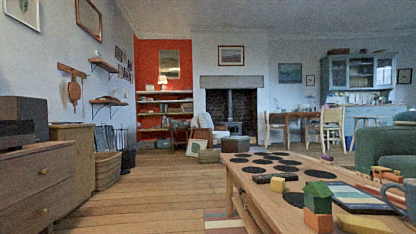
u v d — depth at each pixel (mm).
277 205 514
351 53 4598
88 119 2125
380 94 4621
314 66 4539
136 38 4113
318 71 4548
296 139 4511
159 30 4065
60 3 1763
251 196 600
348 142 3348
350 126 4101
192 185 1810
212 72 4021
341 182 645
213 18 3627
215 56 4021
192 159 2941
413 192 415
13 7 1320
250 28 4005
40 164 908
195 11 3373
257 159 1054
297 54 4505
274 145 4109
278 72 4478
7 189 766
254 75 4106
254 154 1196
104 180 1745
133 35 3901
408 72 4679
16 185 798
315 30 4291
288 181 698
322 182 412
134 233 1076
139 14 3431
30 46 1423
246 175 781
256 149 3638
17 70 1316
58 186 1020
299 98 4524
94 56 2298
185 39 4312
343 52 4287
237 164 965
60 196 1034
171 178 2036
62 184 1049
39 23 1493
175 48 4299
